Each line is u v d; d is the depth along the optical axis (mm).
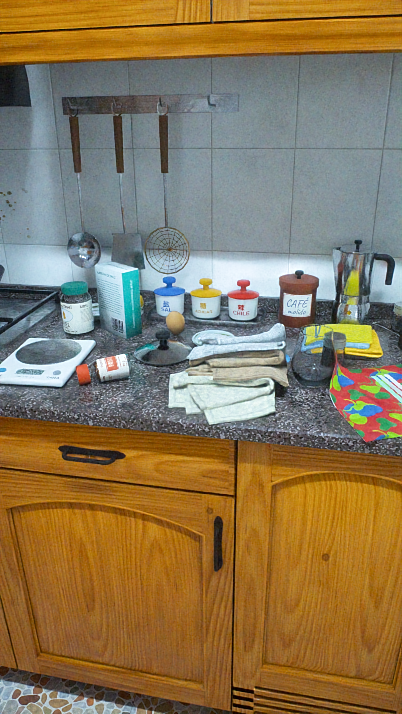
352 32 856
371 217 1279
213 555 1049
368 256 1200
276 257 1364
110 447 989
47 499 1076
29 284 1537
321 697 1159
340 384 1008
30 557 1164
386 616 1032
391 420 901
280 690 1176
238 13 875
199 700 1248
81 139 1339
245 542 1019
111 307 1253
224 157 1289
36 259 1500
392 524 941
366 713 1153
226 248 1380
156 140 1304
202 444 946
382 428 878
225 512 999
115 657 1249
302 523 979
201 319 1325
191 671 1217
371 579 1001
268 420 908
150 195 1363
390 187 1244
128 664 1251
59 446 1013
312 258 1347
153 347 1139
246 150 1273
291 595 1058
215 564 1014
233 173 1301
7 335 1257
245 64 1198
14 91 1248
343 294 1252
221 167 1300
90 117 1313
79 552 1127
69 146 1352
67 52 957
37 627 1272
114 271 1200
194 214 1361
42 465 1043
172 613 1148
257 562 1034
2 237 1493
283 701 1198
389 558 973
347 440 862
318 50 879
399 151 1209
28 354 1123
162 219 1382
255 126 1247
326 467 915
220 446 940
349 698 1143
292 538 998
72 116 1252
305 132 1231
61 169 1381
